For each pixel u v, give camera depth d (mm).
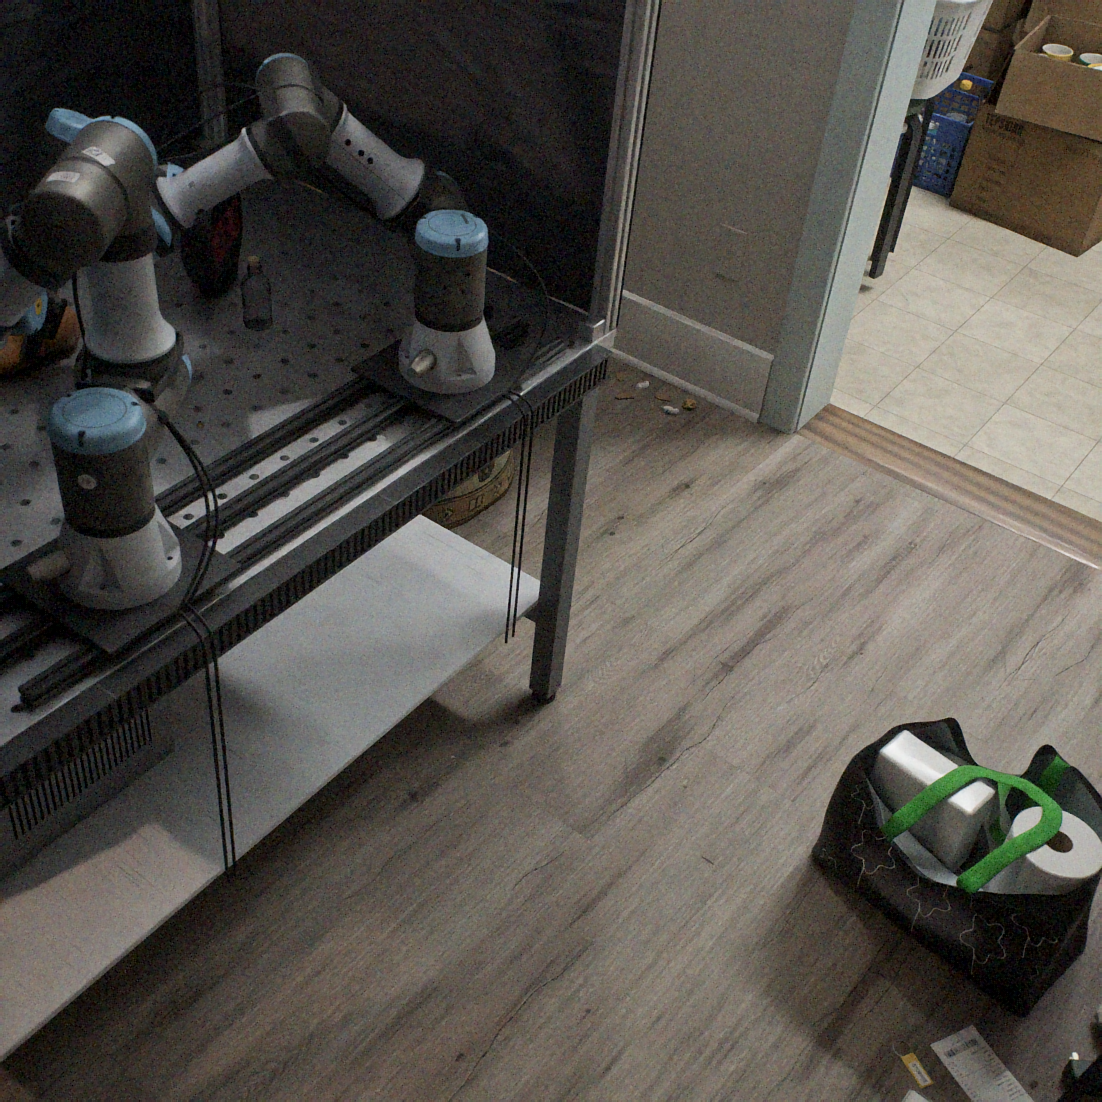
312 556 1606
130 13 2120
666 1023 2051
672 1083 1982
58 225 1247
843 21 2682
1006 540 2979
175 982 2037
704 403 3279
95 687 1428
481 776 2369
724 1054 2022
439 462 1760
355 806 2299
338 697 2160
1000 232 4059
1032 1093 2024
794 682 2603
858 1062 2033
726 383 3239
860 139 2757
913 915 2144
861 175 2817
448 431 1800
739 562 2851
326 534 1637
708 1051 2024
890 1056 2045
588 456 2175
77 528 1434
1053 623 2790
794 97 2816
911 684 2625
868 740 2508
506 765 2392
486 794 2340
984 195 4075
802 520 2974
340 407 1814
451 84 2005
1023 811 2044
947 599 2818
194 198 1648
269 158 1628
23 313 1343
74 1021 1981
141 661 1460
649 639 2657
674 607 2731
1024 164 3957
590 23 1816
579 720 2484
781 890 2245
